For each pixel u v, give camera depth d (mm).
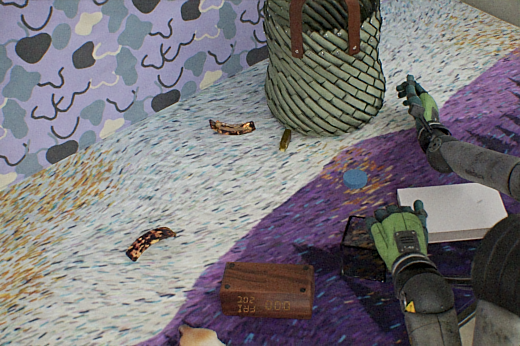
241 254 1560
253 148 1798
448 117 1834
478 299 866
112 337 1428
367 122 1840
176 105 1941
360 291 1469
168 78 1900
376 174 1705
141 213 1666
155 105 1914
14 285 1537
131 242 1604
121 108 1855
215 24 1911
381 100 1832
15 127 1701
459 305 1427
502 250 830
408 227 1275
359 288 1475
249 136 1831
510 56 2005
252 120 1875
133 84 1845
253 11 1965
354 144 1784
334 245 1560
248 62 2034
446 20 2152
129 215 1664
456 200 1592
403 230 1270
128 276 1536
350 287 1478
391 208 1332
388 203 1637
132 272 1543
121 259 1571
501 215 1550
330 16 1847
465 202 1586
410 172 1702
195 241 1595
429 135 1642
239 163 1763
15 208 1705
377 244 1274
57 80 1713
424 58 2020
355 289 1474
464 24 2132
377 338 1387
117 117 1860
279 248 1565
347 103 1739
